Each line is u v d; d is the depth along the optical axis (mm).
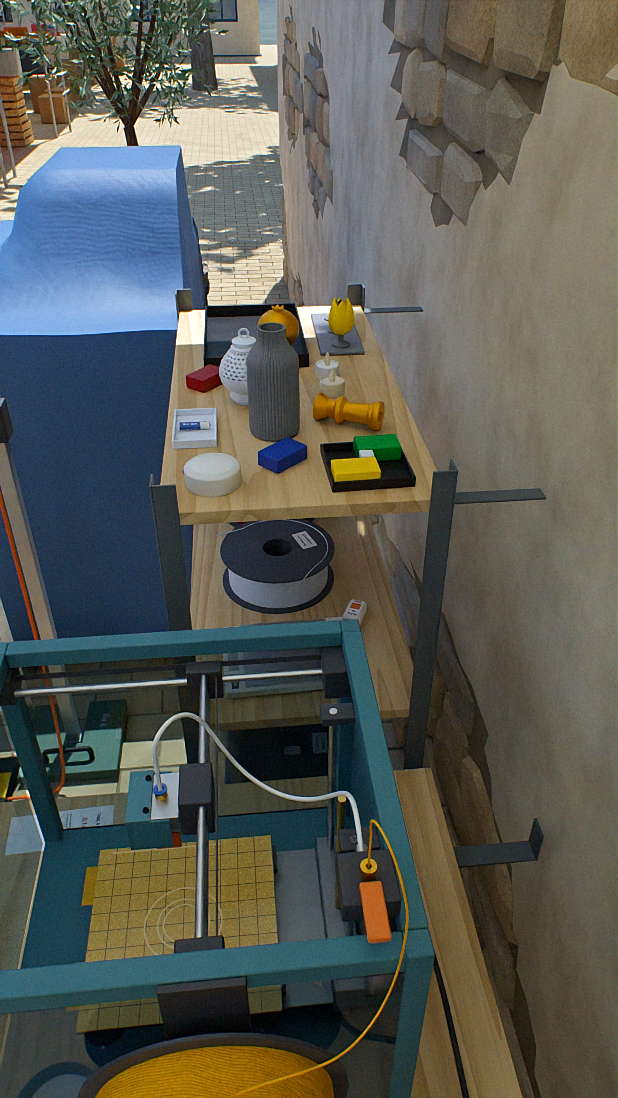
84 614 2352
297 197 4319
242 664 825
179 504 945
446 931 969
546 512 1022
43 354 1910
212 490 952
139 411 2012
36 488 2103
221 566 1450
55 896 910
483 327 1223
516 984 1302
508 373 1125
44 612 1915
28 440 2026
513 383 1108
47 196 2006
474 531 1346
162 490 905
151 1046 531
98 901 830
